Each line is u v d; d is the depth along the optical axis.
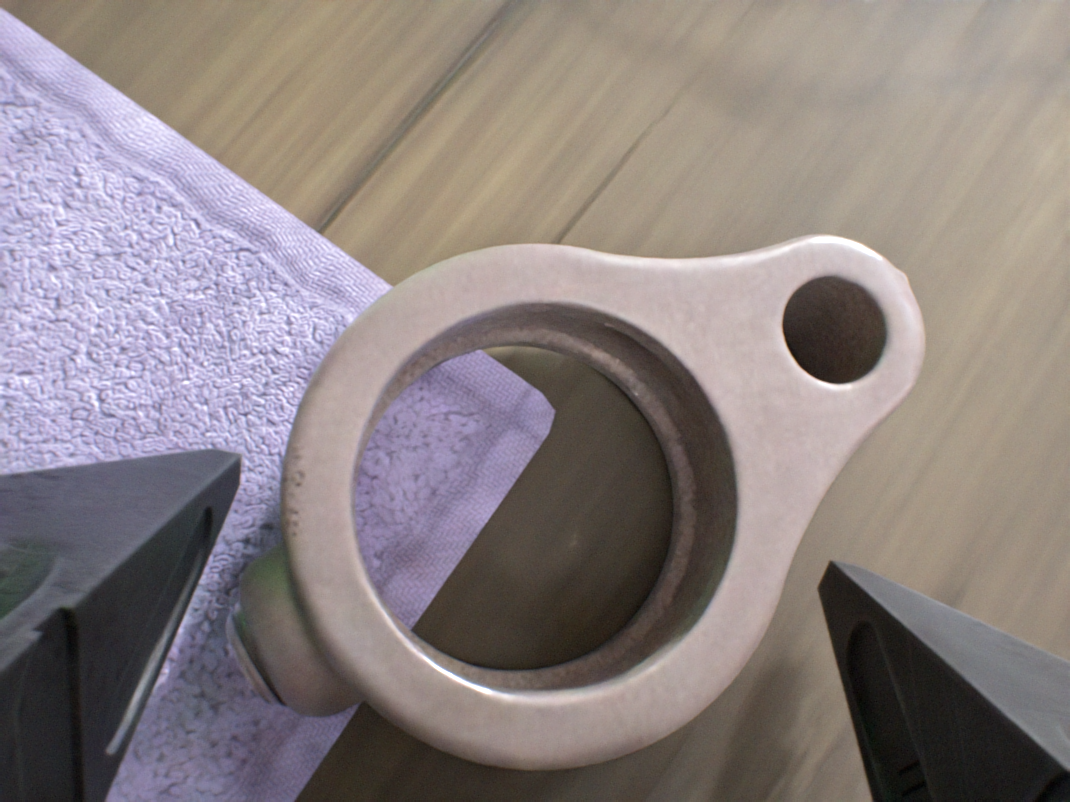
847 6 0.149
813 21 0.148
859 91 0.147
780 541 0.106
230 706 0.118
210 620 0.120
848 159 0.144
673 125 0.142
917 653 0.099
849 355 0.122
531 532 0.128
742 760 0.126
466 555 0.127
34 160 0.129
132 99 0.134
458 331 0.119
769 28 0.147
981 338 0.141
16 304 0.125
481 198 0.137
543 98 0.141
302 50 0.138
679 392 0.119
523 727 0.098
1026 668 0.097
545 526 0.129
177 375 0.125
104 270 0.127
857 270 0.113
